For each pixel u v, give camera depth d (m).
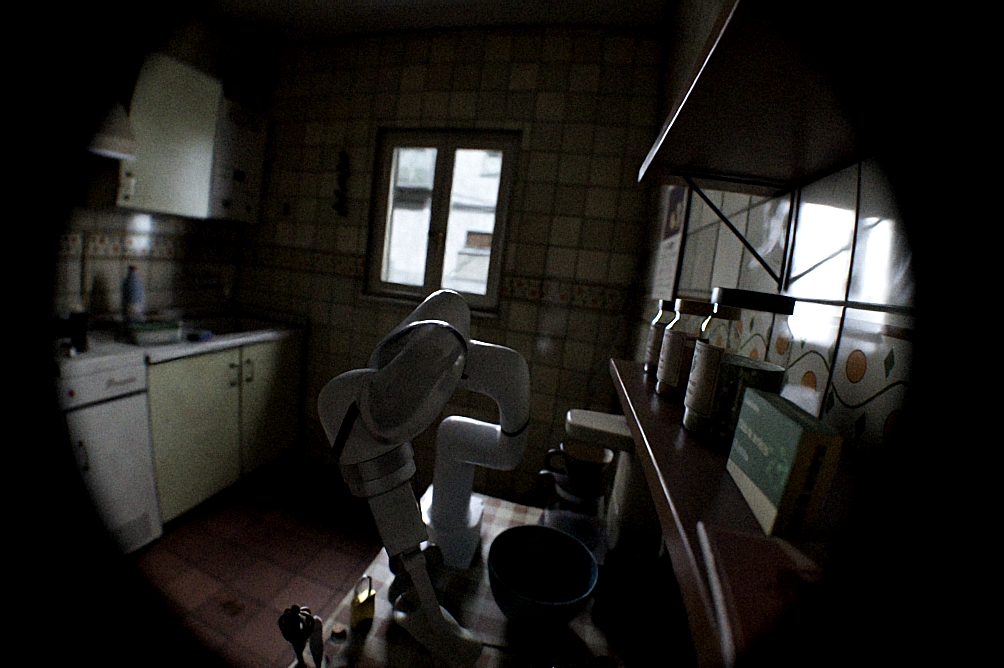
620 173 1.742
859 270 0.315
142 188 1.406
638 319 1.585
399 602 0.393
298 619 0.351
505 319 1.944
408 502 0.370
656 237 1.440
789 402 0.210
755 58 0.219
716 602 0.126
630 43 1.666
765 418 0.203
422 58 1.920
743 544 0.157
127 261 1.651
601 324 1.829
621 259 1.778
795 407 0.201
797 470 0.162
